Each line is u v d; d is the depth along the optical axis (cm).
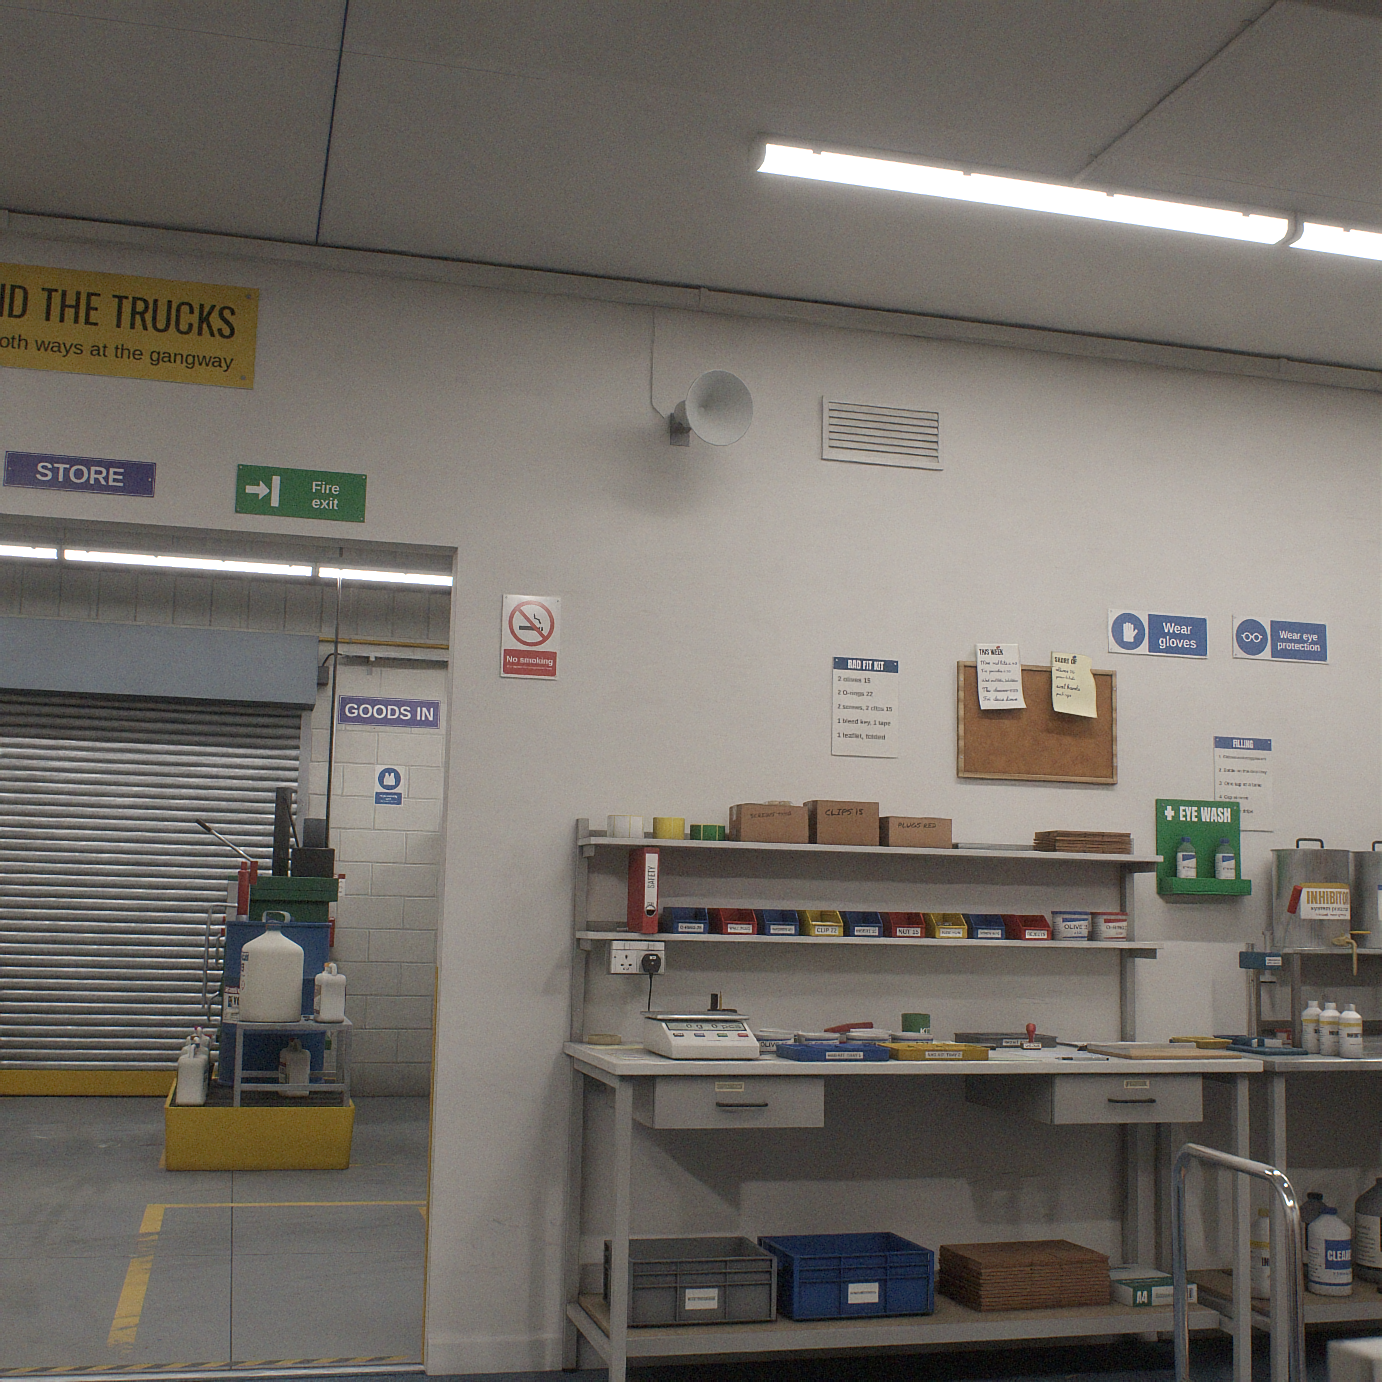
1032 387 548.7
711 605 512.1
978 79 386.2
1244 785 550.3
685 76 388.3
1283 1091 467.7
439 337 500.7
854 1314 450.4
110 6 361.5
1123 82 385.6
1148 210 441.0
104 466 471.5
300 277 492.4
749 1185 493.6
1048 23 361.0
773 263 499.1
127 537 1172.9
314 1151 824.1
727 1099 426.7
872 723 520.1
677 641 508.0
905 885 517.0
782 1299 453.9
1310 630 563.7
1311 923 523.3
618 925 491.7
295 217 472.6
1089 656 542.1
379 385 494.5
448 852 483.3
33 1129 939.2
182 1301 541.0
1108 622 544.8
